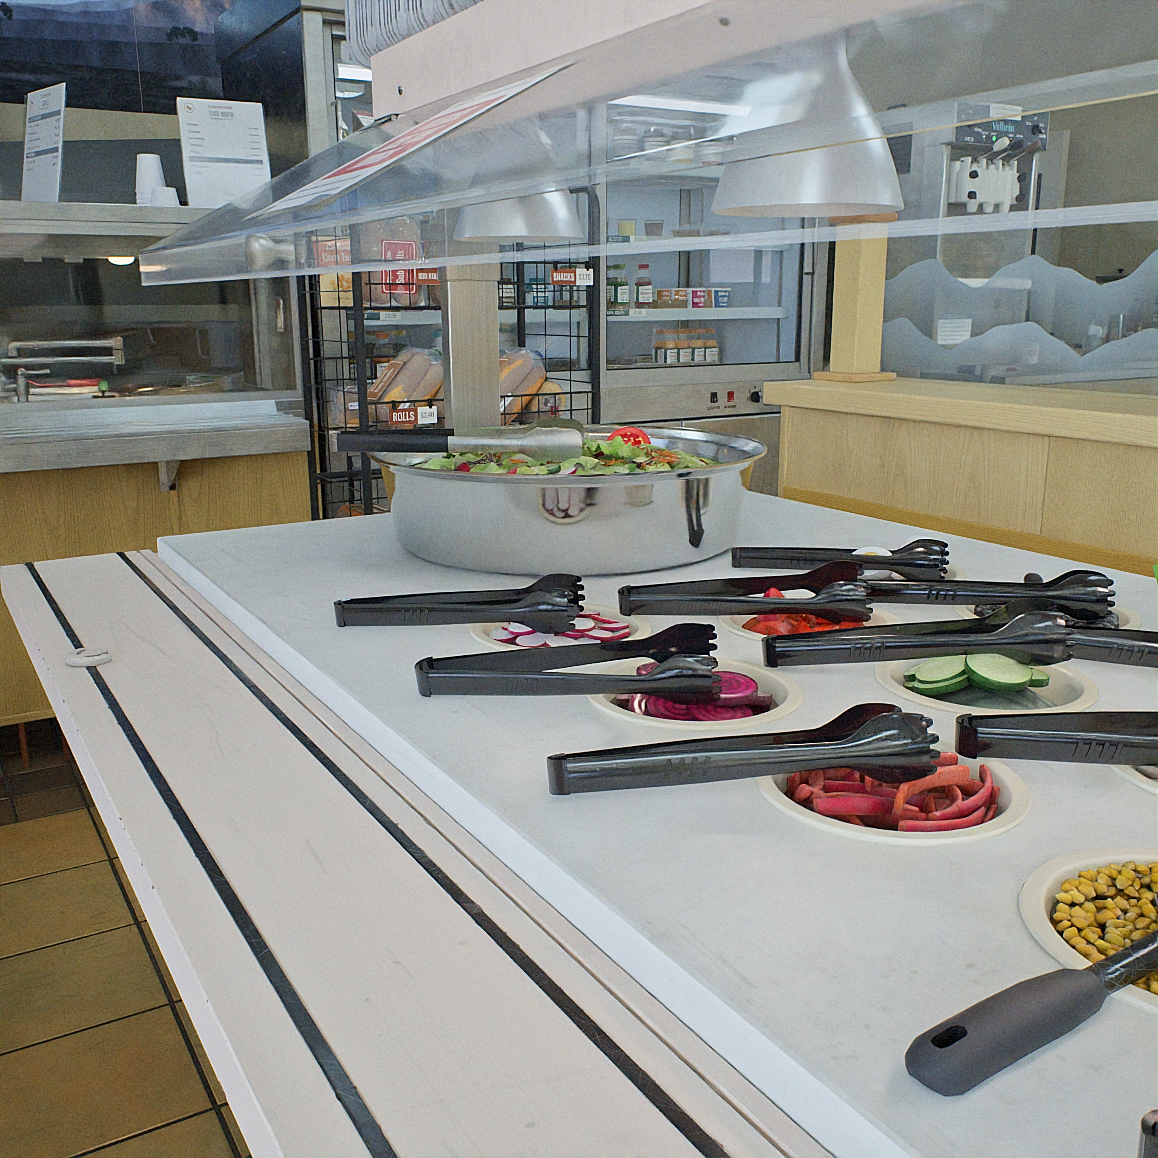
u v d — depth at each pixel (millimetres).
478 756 747
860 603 1006
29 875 2440
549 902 615
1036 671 871
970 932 537
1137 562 2122
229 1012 522
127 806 736
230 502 3069
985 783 687
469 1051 494
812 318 4005
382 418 2673
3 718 2880
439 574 1242
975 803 668
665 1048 494
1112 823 647
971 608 1108
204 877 644
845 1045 456
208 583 1228
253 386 3369
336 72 3102
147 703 924
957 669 862
